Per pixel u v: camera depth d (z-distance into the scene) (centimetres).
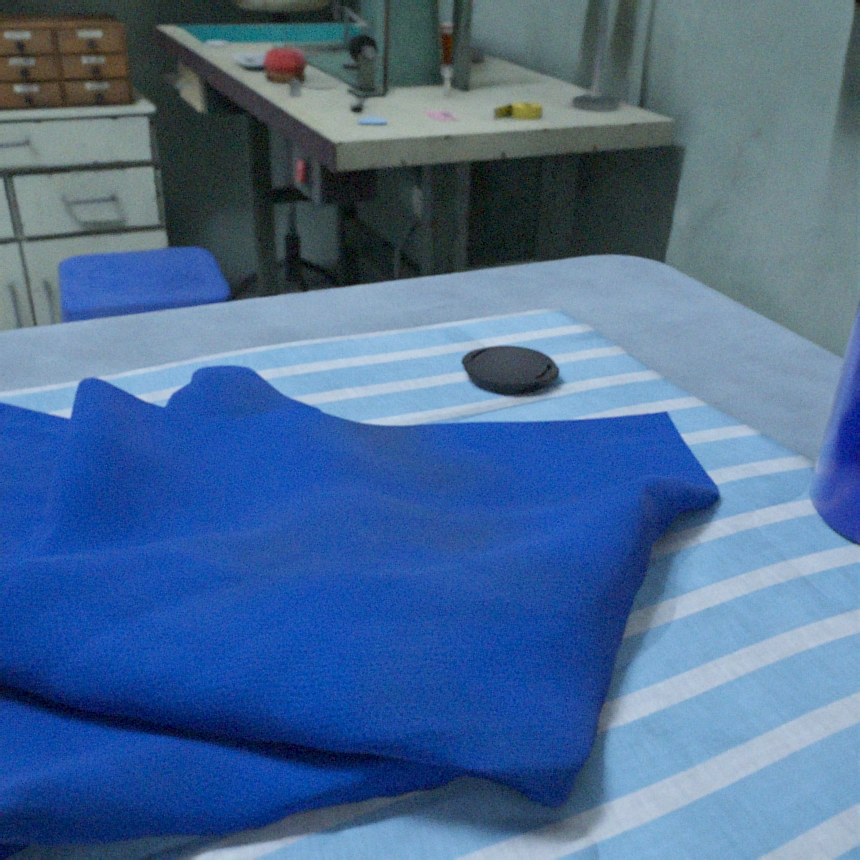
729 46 141.0
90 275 171.1
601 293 56.6
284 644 25.8
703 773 26.2
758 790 25.8
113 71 212.1
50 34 203.7
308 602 27.2
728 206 147.5
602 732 27.3
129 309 161.2
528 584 28.5
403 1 157.3
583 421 42.6
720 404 45.2
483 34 201.2
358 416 42.4
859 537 35.4
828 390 47.0
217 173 270.9
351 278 245.1
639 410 44.0
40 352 46.5
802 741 27.4
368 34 161.9
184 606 27.3
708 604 32.4
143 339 48.3
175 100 257.6
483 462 39.3
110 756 23.8
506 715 24.9
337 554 30.5
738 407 45.0
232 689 24.6
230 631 26.2
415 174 179.5
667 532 35.9
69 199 217.5
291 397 43.5
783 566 34.4
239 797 23.7
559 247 157.3
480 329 50.9
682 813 25.1
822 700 28.8
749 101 139.7
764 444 41.8
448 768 24.9
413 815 24.6
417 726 24.0
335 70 171.4
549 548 30.0
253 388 43.0
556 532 31.8
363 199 141.7
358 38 150.9
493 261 169.5
